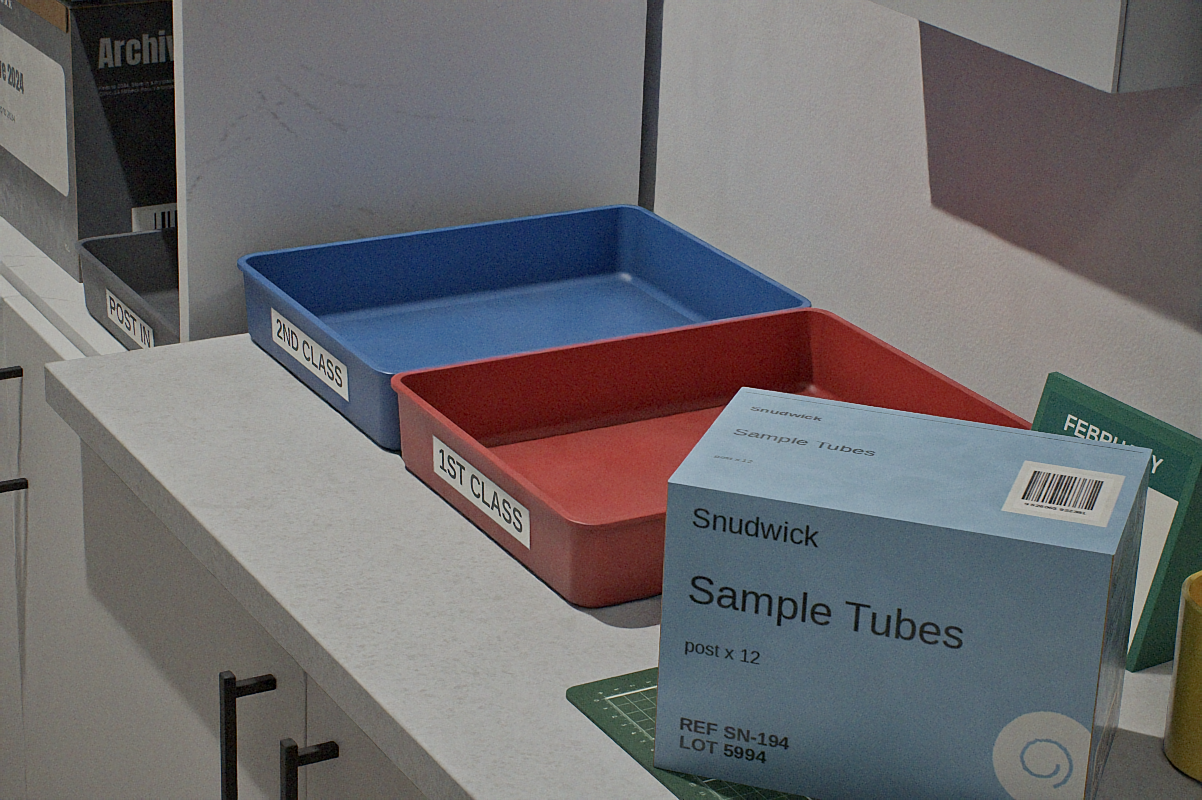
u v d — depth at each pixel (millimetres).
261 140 1942
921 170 1811
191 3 1878
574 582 1544
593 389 1801
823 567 1308
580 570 1538
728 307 1973
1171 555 1489
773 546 1313
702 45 2033
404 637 1510
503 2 2002
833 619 1317
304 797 1620
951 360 1815
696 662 1349
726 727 1357
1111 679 1352
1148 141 1605
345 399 1795
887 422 1403
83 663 2260
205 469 1720
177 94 1909
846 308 1916
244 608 1659
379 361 1904
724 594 1331
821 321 1869
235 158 1936
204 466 1724
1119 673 1396
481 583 1579
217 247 1954
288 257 1946
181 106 1906
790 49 1928
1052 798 1313
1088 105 1648
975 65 1741
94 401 1820
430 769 1392
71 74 2243
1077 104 1657
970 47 1743
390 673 1469
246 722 1688
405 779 1476
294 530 1638
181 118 1910
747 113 1992
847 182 1891
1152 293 1623
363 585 1570
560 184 2083
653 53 2098
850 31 1859
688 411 1838
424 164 2016
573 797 1352
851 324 1845
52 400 1878
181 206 1938
